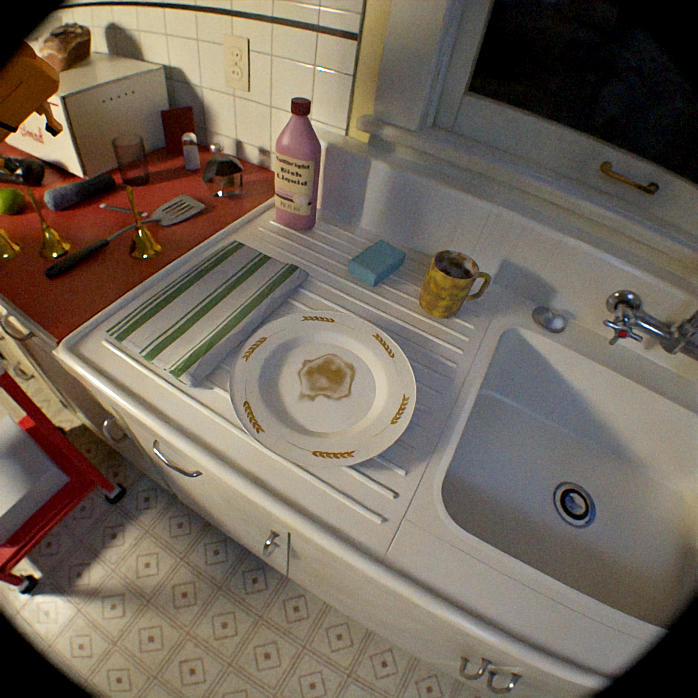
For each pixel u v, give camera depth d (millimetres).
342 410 517
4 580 850
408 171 706
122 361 532
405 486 468
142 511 1204
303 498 443
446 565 412
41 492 947
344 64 686
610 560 600
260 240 750
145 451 902
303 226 777
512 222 660
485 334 661
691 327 557
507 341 707
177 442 459
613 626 377
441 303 638
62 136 742
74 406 1150
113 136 818
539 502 660
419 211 739
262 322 611
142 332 556
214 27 754
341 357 577
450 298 626
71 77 748
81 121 733
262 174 919
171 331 567
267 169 939
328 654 1014
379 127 707
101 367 521
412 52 606
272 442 459
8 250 624
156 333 559
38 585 998
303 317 600
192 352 532
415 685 980
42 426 796
